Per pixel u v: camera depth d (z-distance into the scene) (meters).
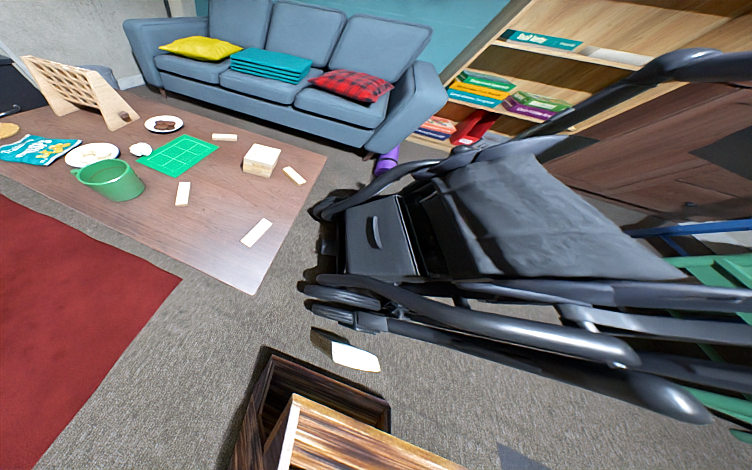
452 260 0.380
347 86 0.944
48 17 1.062
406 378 0.552
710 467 0.500
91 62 1.331
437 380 0.556
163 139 0.583
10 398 0.443
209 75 1.124
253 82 1.065
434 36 1.200
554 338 0.222
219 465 0.418
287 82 1.064
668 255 1.007
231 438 0.444
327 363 0.554
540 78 1.149
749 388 0.161
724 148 0.196
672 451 0.512
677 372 0.187
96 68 1.303
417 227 0.475
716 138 0.865
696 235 1.133
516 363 0.283
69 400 0.451
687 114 0.838
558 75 1.112
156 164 0.502
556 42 0.891
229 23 1.336
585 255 0.218
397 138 0.990
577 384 0.236
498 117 1.281
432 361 0.585
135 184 0.403
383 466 0.289
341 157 1.278
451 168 0.413
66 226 0.736
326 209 0.727
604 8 0.894
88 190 0.425
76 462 0.400
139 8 1.402
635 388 0.183
